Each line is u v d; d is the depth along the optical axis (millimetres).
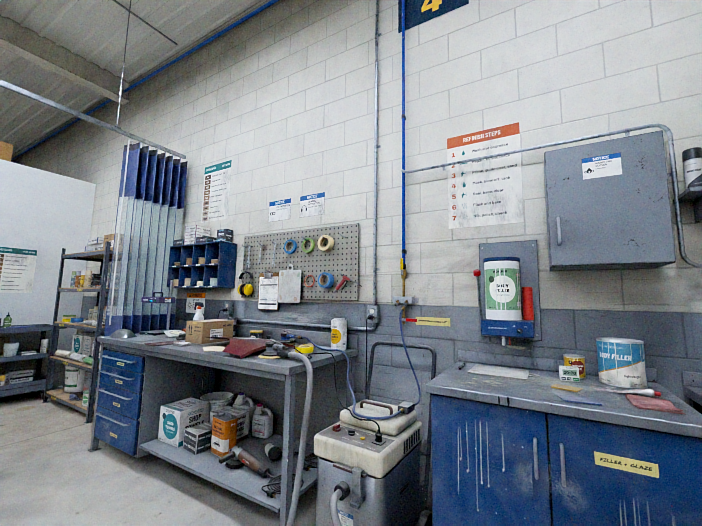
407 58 2317
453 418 1314
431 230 2086
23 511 1859
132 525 1762
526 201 1825
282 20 3044
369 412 1681
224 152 3267
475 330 1885
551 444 1141
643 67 1624
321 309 2452
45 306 4180
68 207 4431
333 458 1482
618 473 1044
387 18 2443
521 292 1761
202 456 2127
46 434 2874
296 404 2471
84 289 3503
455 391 1301
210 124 3442
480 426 1261
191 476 2248
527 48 1913
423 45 2264
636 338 1524
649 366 1490
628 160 1392
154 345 2241
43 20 3526
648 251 1325
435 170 2117
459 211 2007
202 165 3432
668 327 1472
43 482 2147
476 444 1261
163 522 1789
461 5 2148
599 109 1699
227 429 2132
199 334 2400
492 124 1966
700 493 948
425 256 2087
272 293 2681
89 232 4626
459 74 2107
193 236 3076
